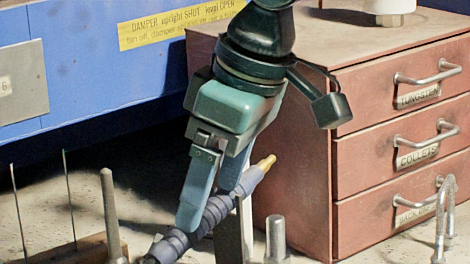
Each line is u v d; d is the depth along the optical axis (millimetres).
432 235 1059
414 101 1014
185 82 1170
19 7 993
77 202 1206
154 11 1113
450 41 1031
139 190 1233
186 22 1147
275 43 746
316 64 936
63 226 1138
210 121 753
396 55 985
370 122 977
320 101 744
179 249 847
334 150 960
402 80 977
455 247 1027
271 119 836
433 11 1130
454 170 1094
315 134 969
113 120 1686
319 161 975
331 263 1006
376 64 961
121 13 1082
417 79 967
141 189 1236
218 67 770
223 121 747
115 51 1090
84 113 1082
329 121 738
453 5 1167
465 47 1051
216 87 752
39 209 1190
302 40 1024
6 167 1562
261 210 1084
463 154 1098
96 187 1250
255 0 741
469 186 1123
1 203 1214
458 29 1042
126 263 803
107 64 1087
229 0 1183
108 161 1339
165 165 1313
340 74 932
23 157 1579
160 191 1227
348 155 968
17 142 1565
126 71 1107
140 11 1099
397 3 1035
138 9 1097
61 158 1361
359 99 958
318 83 944
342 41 1012
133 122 1716
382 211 1026
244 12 748
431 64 1019
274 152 1035
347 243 1002
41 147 1599
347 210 989
